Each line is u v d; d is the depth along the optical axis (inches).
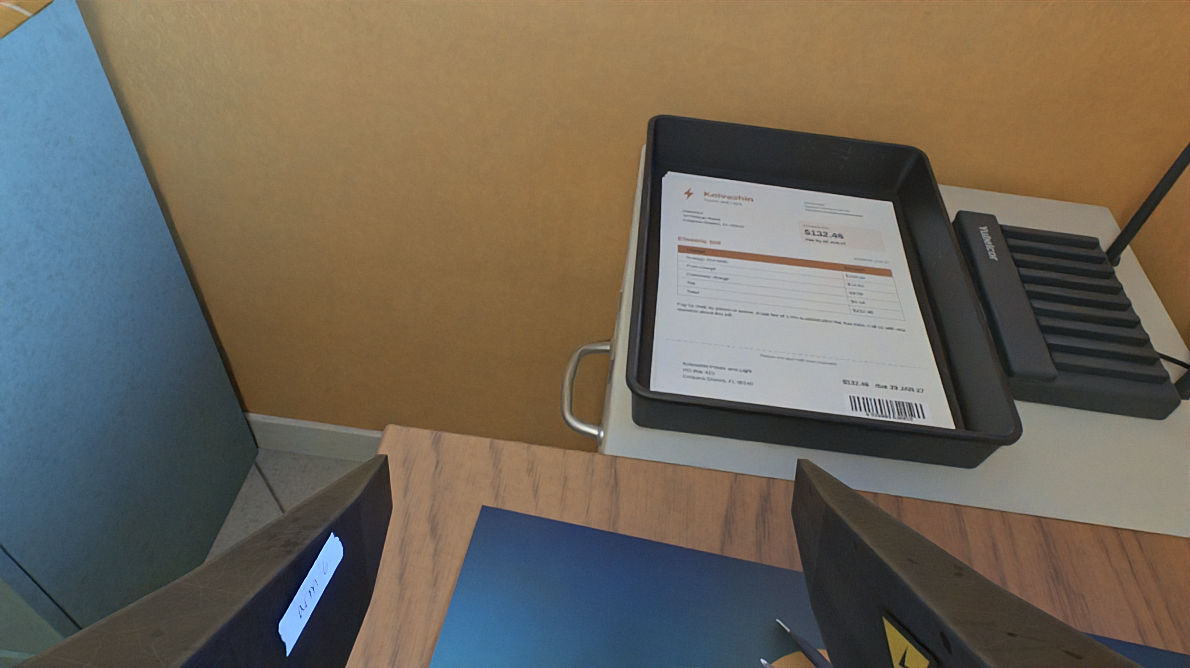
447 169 33.76
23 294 28.50
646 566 15.98
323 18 29.38
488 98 31.06
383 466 4.71
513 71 30.10
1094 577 16.84
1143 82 27.86
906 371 23.39
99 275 32.49
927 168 27.97
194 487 42.79
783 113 30.17
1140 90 28.07
